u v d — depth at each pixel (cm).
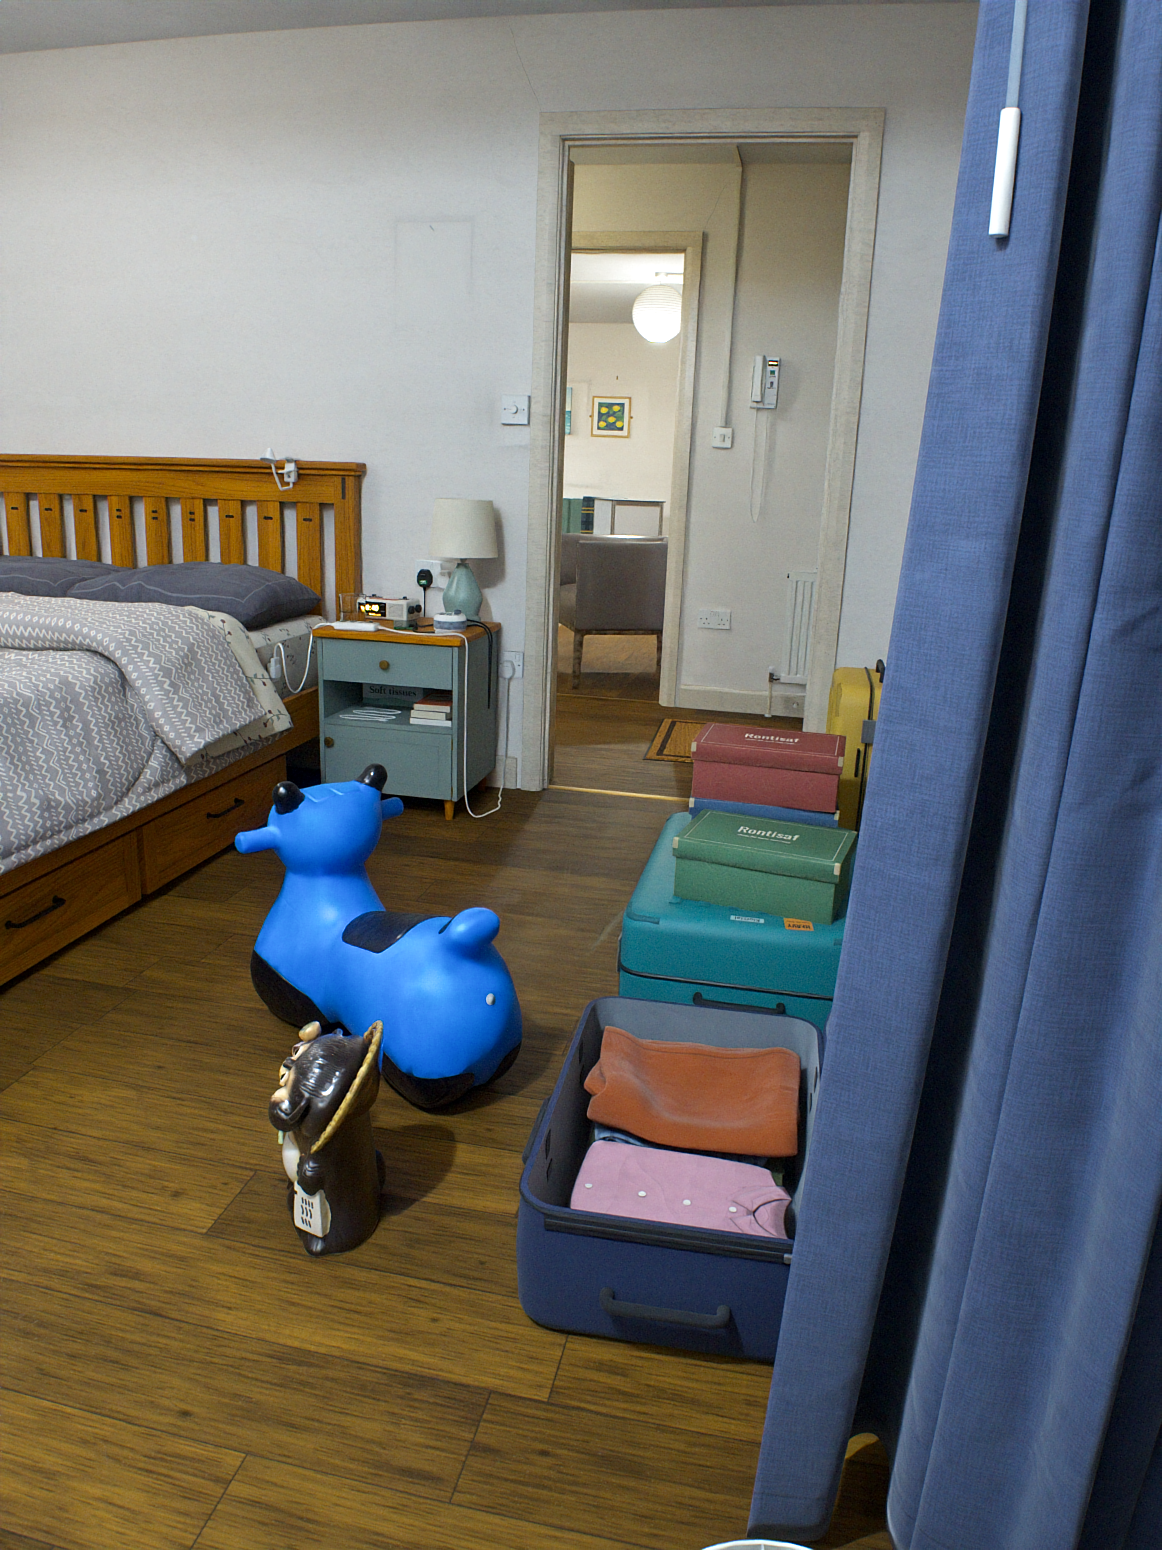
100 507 366.7
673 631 490.8
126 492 356.0
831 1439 97.8
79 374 355.9
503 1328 131.0
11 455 358.2
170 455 356.5
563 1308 128.3
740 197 440.3
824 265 440.4
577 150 428.8
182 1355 123.9
